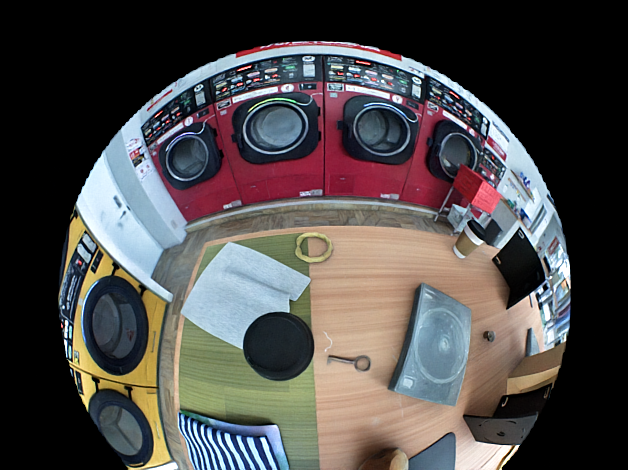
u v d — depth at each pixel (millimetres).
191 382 195
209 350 224
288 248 313
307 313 252
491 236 1310
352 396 194
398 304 255
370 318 246
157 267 1367
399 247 314
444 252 312
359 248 312
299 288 268
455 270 287
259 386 201
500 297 247
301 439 163
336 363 217
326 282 277
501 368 163
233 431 152
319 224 1472
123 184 415
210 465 108
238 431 153
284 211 1579
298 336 132
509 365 156
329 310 255
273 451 137
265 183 1329
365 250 309
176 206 1270
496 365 171
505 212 889
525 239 135
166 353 916
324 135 922
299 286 270
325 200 1512
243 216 1562
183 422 145
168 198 1088
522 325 192
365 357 216
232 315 249
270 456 130
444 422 149
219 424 156
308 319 247
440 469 87
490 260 309
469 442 101
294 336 132
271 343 129
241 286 261
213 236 1491
